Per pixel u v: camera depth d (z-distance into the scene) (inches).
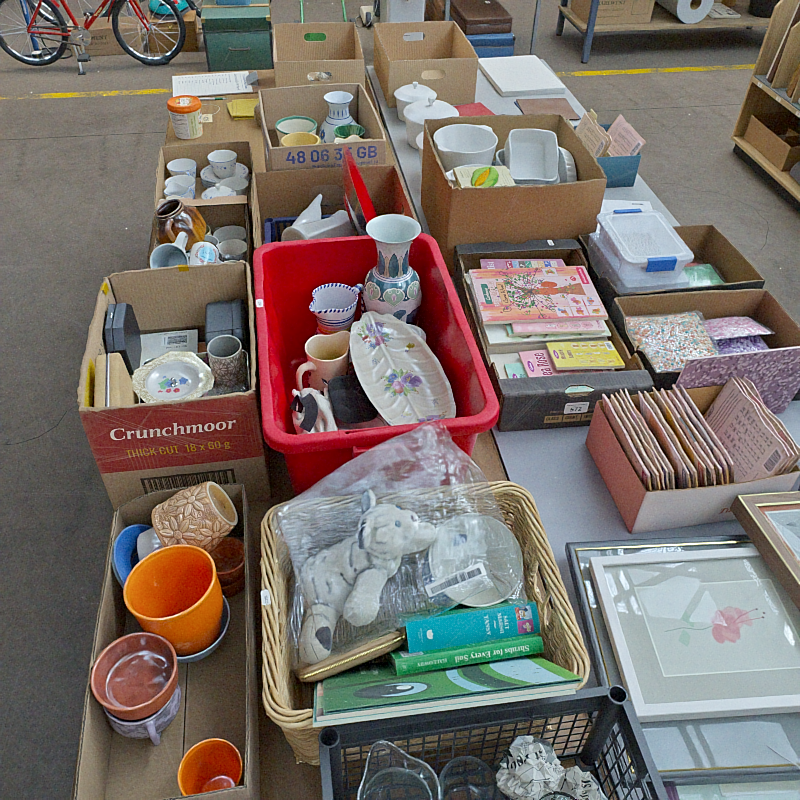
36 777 68.67
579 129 96.71
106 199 145.49
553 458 60.91
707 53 210.26
